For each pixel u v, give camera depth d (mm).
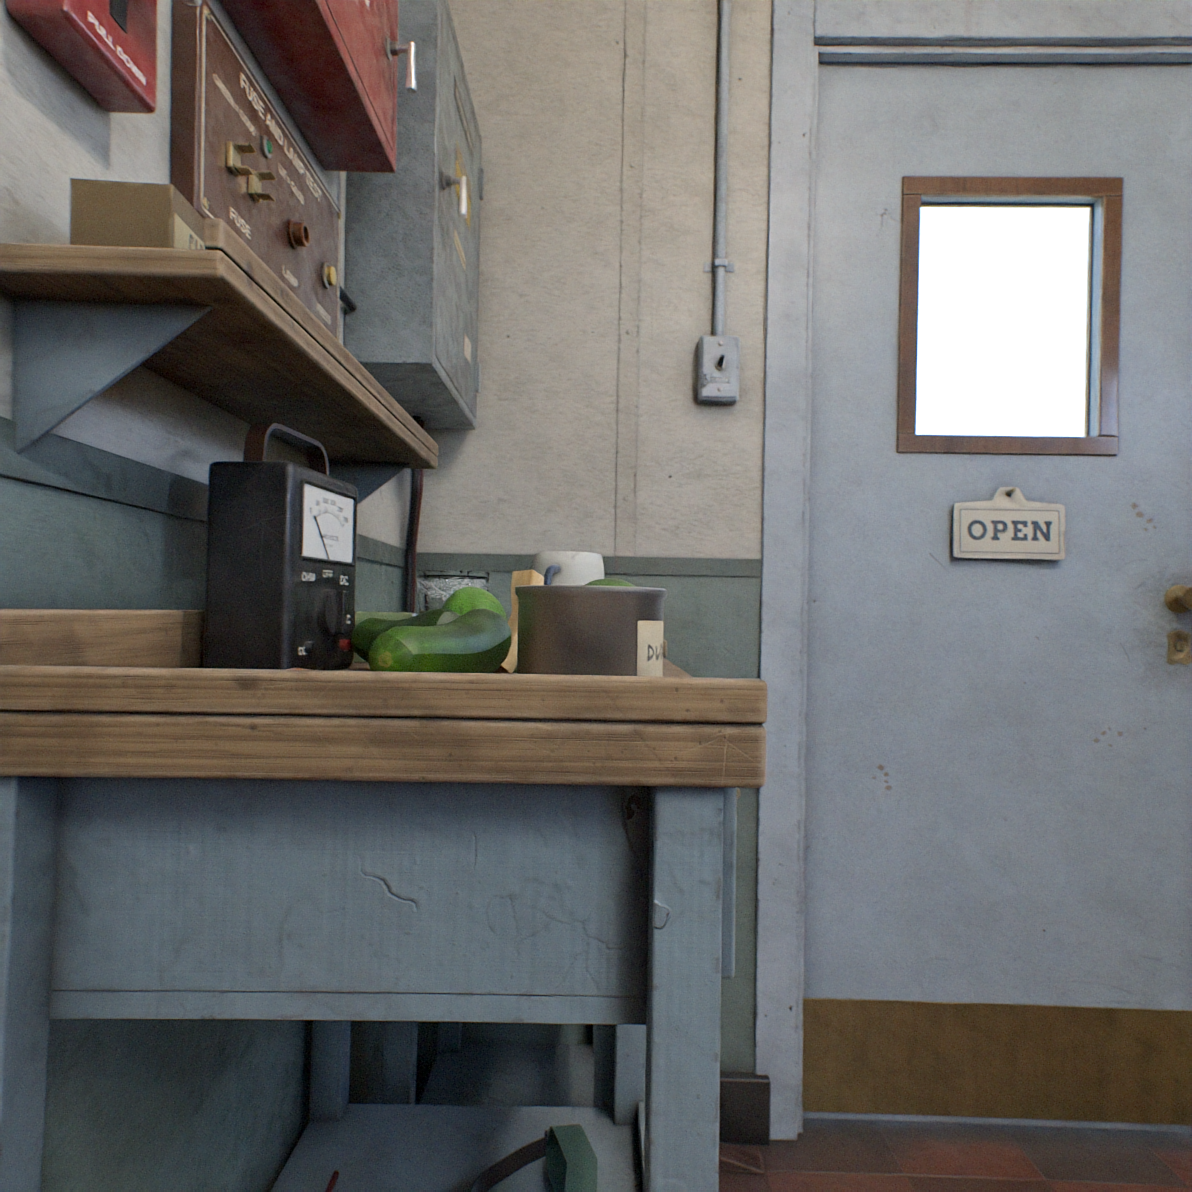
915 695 1504
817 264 1518
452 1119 965
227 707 404
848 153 1522
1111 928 1497
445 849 448
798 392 1464
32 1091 434
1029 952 1496
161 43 621
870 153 1522
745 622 1465
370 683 404
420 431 899
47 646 478
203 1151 723
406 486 1406
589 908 447
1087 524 1510
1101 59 1511
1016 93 1524
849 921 1497
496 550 1467
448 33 1127
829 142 1523
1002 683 1505
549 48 1483
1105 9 1476
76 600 528
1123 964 1496
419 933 447
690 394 1472
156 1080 641
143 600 604
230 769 404
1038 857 1499
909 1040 1492
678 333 1474
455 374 1217
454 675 406
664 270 1476
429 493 1469
